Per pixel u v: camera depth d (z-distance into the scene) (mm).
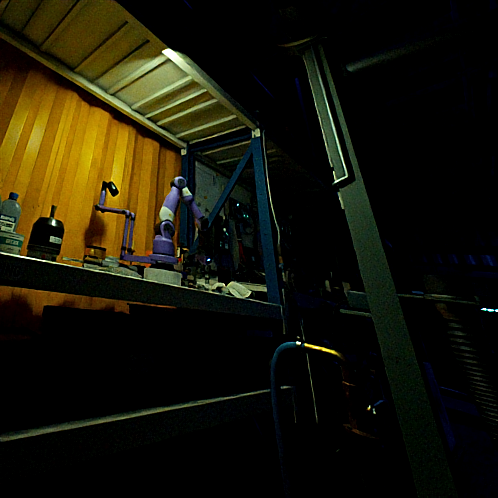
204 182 2262
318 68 1146
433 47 951
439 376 5523
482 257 6163
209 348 955
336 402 1439
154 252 1102
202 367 919
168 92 1631
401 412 667
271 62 5786
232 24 5126
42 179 1432
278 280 1352
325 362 1607
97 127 1781
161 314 1079
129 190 1825
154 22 5153
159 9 4950
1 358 592
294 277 1632
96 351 710
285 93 6533
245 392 978
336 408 1422
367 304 861
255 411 963
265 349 1179
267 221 1492
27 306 1223
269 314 1206
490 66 5384
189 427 762
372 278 794
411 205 7350
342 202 973
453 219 6693
